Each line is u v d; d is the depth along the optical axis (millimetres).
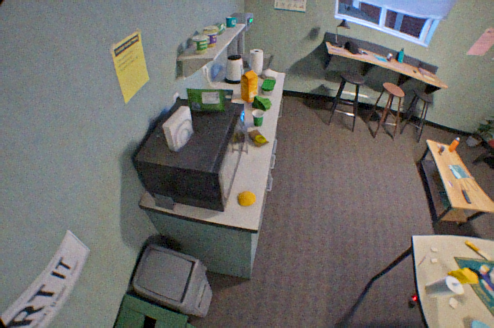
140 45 903
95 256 757
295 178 2421
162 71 1171
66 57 501
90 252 726
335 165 2545
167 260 1081
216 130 1069
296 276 1713
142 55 945
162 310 901
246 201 1134
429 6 1968
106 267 829
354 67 2957
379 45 2565
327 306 1504
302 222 2064
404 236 1870
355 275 1670
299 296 1590
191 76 1570
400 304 1393
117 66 788
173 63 1272
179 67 1360
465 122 2888
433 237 1084
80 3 495
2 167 388
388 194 2244
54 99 497
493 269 912
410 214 2040
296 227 2030
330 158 2621
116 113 862
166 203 1133
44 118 473
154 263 1076
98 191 800
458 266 936
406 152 2706
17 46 385
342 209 2146
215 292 1621
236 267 1547
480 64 2269
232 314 1493
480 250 978
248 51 3142
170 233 1341
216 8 1724
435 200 1968
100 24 597
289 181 2394
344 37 2639
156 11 927
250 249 1264
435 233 1826
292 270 1751
